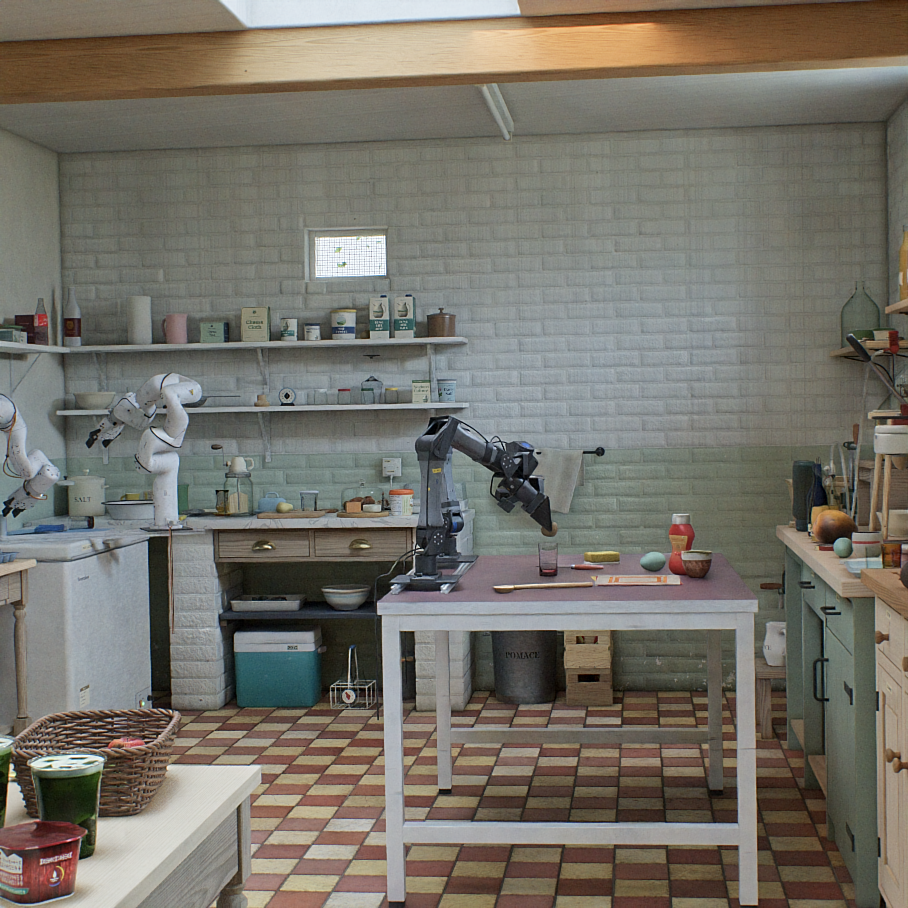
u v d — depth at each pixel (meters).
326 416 7.475
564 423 7.350
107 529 6.654
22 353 6.965
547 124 7.062
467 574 4.837
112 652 6.403
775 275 7.220
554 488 7.270
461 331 7.390
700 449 7.283
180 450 7.560
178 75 5.249
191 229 7.520
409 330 7.278
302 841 4.878
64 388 7.618
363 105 6.543
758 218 7.221
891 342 5.783
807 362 7.220
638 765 5.824
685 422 7.287
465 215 7.372
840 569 4.403
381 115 6.771
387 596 4.302
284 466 7.506
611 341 7.314
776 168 7.205
